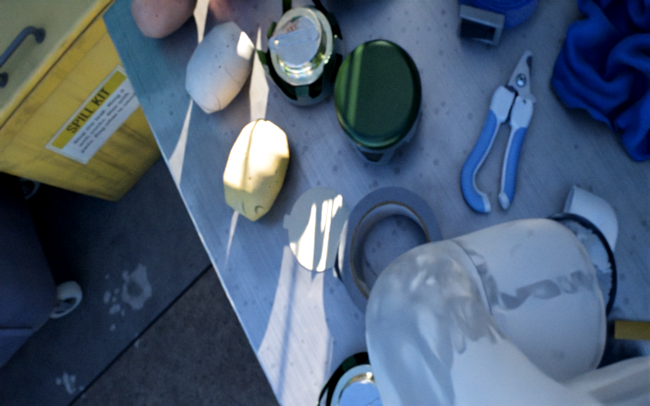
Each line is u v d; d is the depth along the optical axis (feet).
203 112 2.058
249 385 4.812
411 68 1.668
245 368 4.843
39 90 3.469
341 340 1.817
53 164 4.188
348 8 1.979
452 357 0.614
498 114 1.748
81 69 3.651
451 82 1.852
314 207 1.901
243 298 1.917
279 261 1.906
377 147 1.675
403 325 0.711
